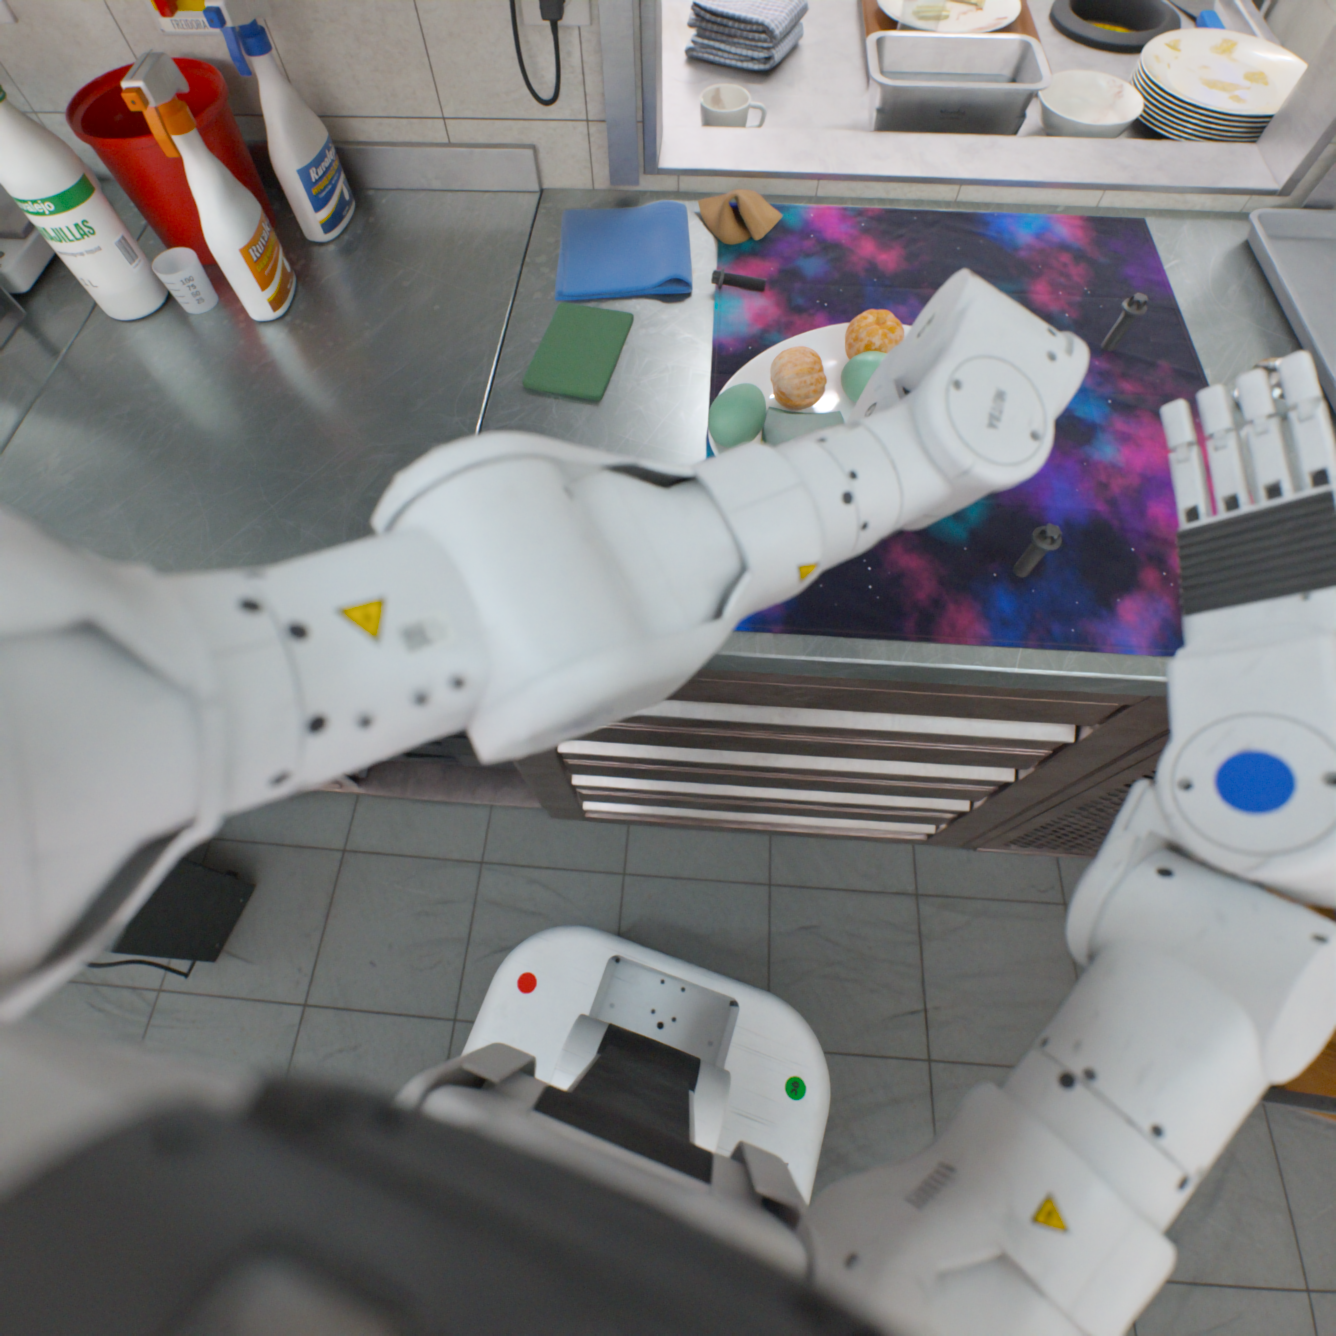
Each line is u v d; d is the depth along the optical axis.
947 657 0.685
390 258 0.971
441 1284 0.074
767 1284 0.100
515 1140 0.135
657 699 0.372
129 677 0.198
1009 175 0.984
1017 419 0.394
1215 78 1.108
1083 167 0.991
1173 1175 0.295
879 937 1.413
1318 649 0.316
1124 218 0.986
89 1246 0.066
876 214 0.996
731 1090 0.977
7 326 0.919
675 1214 0.124
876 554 0.738
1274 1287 1.156
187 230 0.923
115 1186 0.073
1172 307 0.902
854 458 0.386
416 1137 0.107
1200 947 0.324
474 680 0.276
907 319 0.897
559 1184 0.107
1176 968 0.328
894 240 0.969
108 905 0.226
